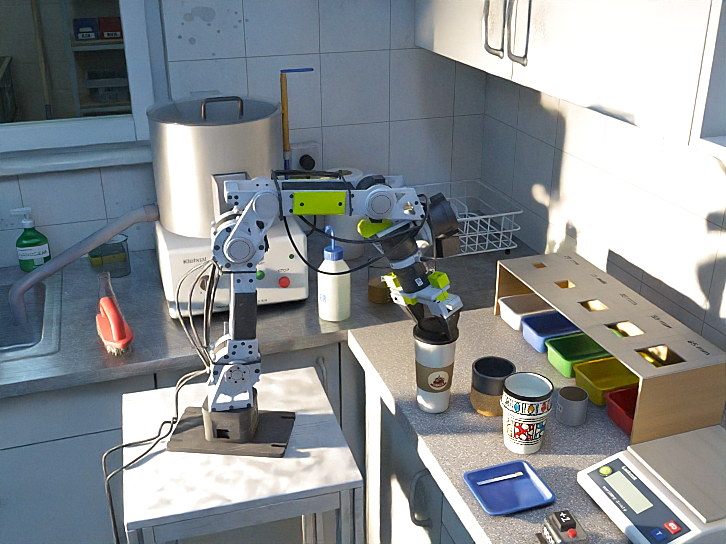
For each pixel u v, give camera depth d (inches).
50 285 76.94
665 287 65.42
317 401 60.20
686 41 41.97
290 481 51.62
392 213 50.77
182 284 68.29
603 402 57.59
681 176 61.78
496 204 92.51
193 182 67.57
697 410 54.47
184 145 66.37
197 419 57.35
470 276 78.98
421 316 57.04
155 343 66.59
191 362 65.19
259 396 60.83
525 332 66.47
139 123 82.05
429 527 59.40
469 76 89.92
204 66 80.10
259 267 70.01
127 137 82.21
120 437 67.55
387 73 86.64
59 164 78.11
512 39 59.42
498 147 90.13
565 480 50.24
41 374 62.04
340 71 84.86
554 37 53.98
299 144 85.63
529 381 53.51
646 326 57.94
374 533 75.61
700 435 50.48
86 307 72.78
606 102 49.41
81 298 74.51
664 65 43.87
